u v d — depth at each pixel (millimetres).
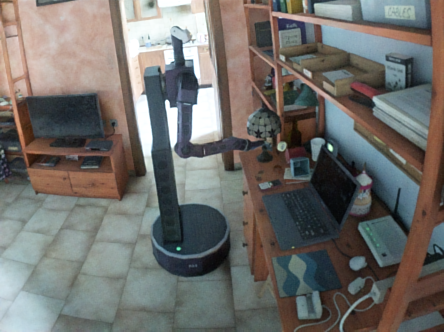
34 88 2806
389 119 543
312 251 704
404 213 662
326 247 698
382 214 732
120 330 981
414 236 342
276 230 845
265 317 917
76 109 2456
